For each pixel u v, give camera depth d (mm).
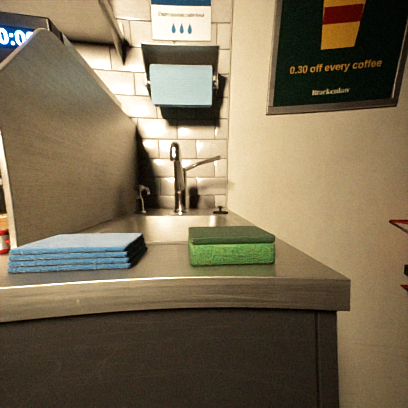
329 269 227
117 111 655
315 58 846
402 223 880
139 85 840
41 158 333
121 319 221
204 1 813
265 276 205
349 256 954
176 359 227
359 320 989
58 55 393
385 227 943
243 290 205
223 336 226
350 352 1004
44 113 346
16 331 219
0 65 287
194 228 274
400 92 882
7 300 200
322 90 859
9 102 288
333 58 848
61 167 377
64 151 387
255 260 232
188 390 231
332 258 954
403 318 990
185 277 202
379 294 976
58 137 373
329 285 206
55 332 220
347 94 864
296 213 927
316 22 833
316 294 207
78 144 431
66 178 389
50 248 224
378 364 1012
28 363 223
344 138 895
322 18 832
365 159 907
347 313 984
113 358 225
